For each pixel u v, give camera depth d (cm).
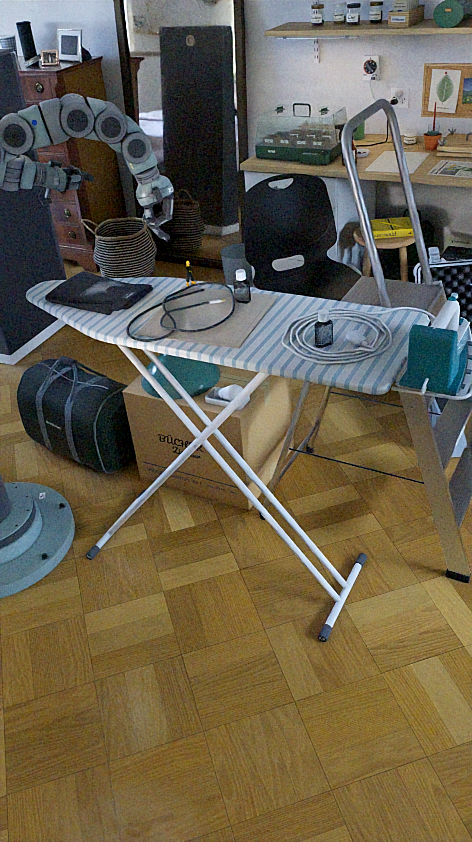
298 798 173.0
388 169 312.0
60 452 286.6
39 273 359.4
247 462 246.2
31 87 389.9
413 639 206.8
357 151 334.9
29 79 387.7
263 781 177.1
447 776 174.3
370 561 232.2
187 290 197.1
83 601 228.7
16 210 337.2
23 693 203.1
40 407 278.7
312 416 299.7
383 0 326.3
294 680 199.2
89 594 230.8
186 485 264.7
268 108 379.4
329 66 353.1
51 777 182.4
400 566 229.5
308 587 225.6
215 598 225.2
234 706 194.3
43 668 209.3
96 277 204.1
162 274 430.0
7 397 331.9
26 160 185.6
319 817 169.0
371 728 185.9
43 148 408.8
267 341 170.9
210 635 213.9
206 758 183.1
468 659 200.0
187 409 242.5
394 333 168.9
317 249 317.4
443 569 227.0
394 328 170.8
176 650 210.6
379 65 340.6
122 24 386.6
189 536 248.4
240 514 255.2
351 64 347.7
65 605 228.0
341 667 201.3
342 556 235.0
